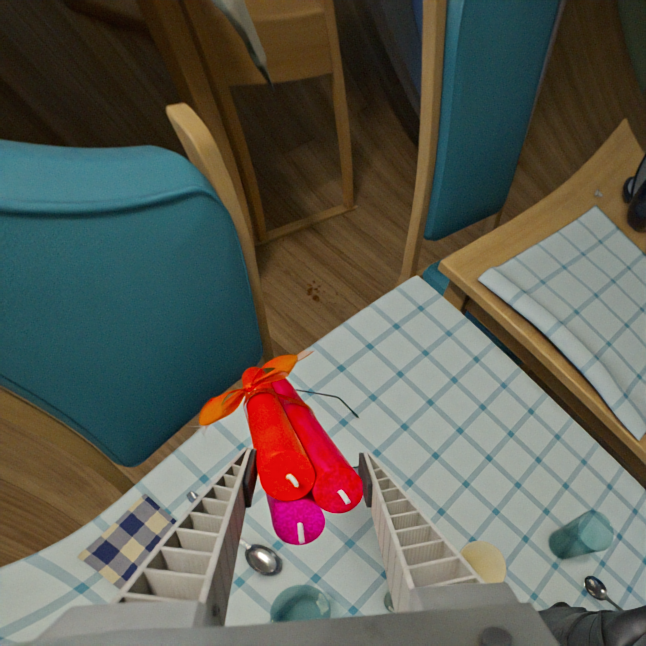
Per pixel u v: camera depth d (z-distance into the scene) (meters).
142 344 0.590
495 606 0.086
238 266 0.651
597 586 0.783
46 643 0.062
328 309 1.599
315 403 0.696
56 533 1.139
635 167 1.203
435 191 0.990
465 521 0.732
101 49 1.554
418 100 1.714
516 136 1.070
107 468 0.717
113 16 1.583
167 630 0.067
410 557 0.124
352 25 1.966
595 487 0.842
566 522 0.799
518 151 1.121
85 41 1.543
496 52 0.903
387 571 0.135
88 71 1.522
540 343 0.897
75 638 0.063
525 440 0.815
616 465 0.874
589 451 0.860
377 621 0.077
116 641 0.063
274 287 1.550
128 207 0.522
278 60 1.323
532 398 0.846
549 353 0.898
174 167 0.550
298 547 0.632
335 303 1.615
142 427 0.696
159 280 0.562
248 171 1.371
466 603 0.098
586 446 0.860
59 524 1.146
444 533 0.714
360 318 0.764
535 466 0.808
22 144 0.509
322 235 1.682
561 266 0.984
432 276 1.219
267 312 1.515
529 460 0.807
